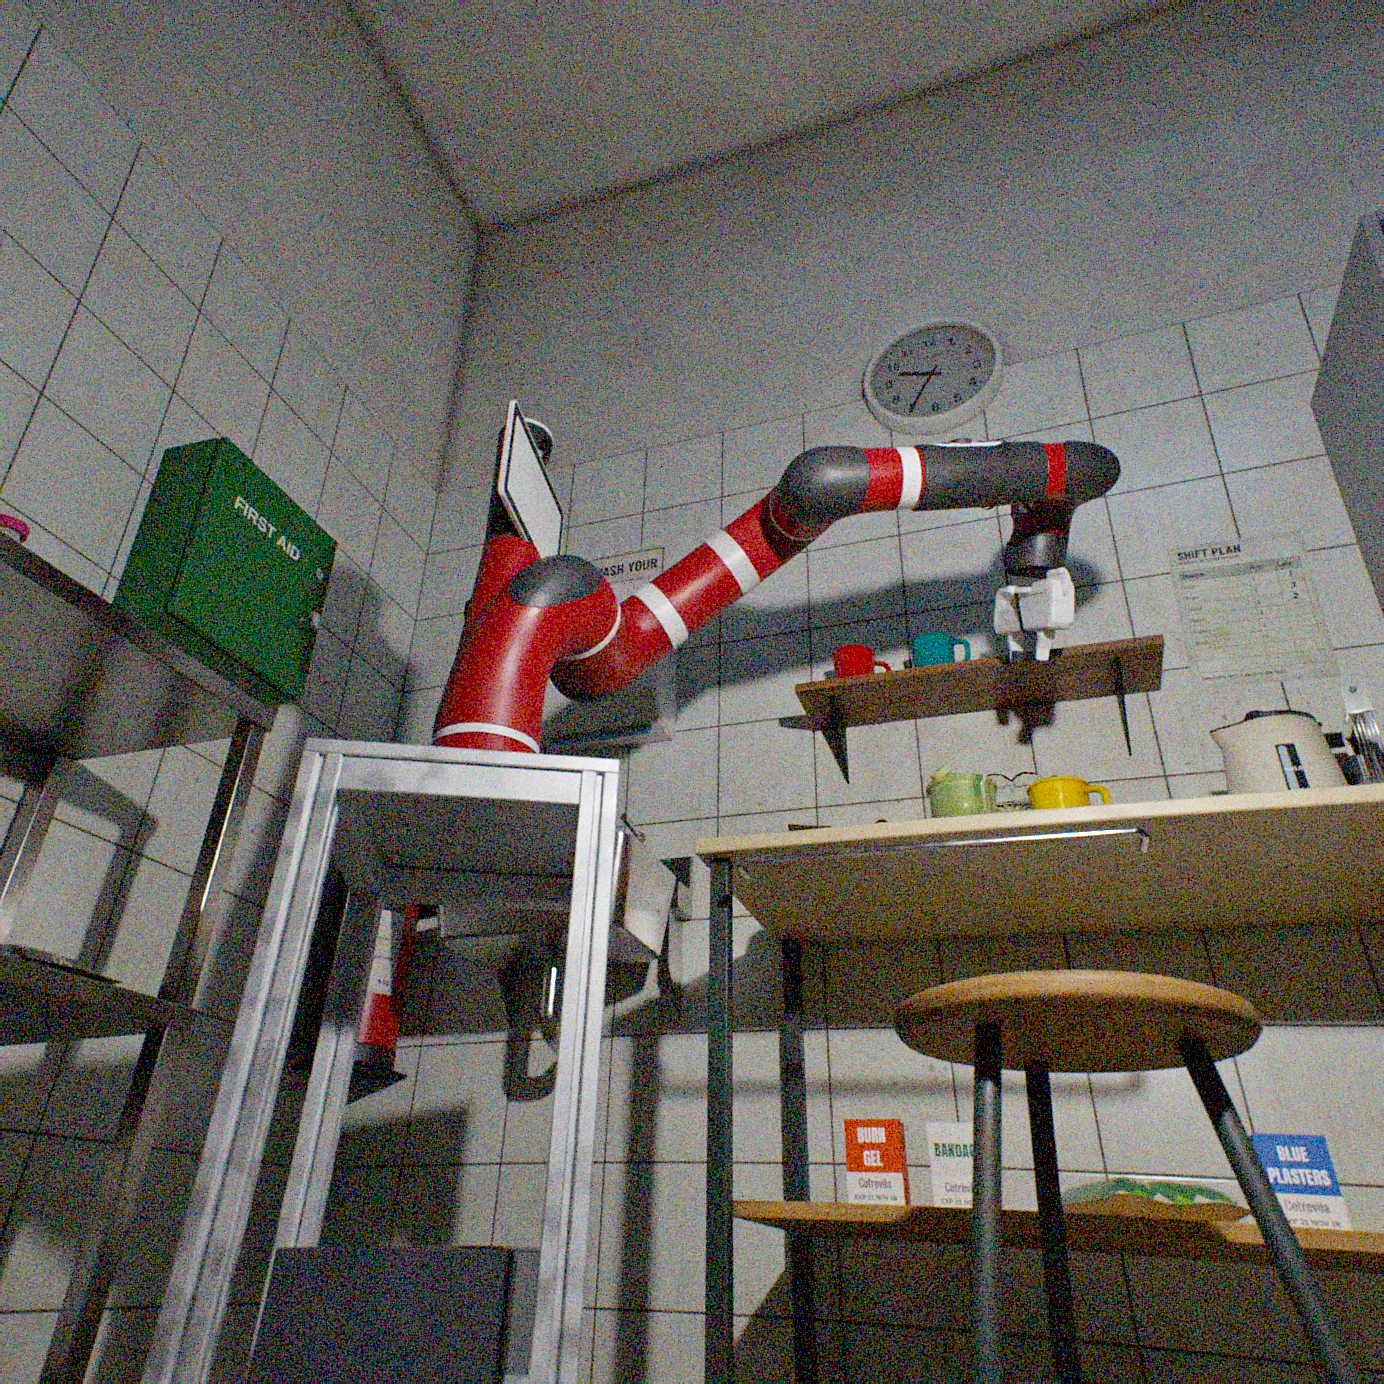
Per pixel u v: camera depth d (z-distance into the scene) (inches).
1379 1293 56.91
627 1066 74.78
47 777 61.15
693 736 85.76
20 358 65.81
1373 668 71.06
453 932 69.90
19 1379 58.22
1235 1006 35.69
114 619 50.10
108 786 66.95
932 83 112.99
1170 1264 59.96
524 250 125.27
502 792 43.24
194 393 78.96
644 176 122.55
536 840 51.43
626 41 110.14
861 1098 68.71
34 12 71.49
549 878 55.76
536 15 108.44
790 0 106.48
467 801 43.43
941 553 86.10
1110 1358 59.00
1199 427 83.72
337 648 90.40
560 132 118.52
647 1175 70.97
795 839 57.26
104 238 73.50
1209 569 77.78
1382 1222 58.10
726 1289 49.38
